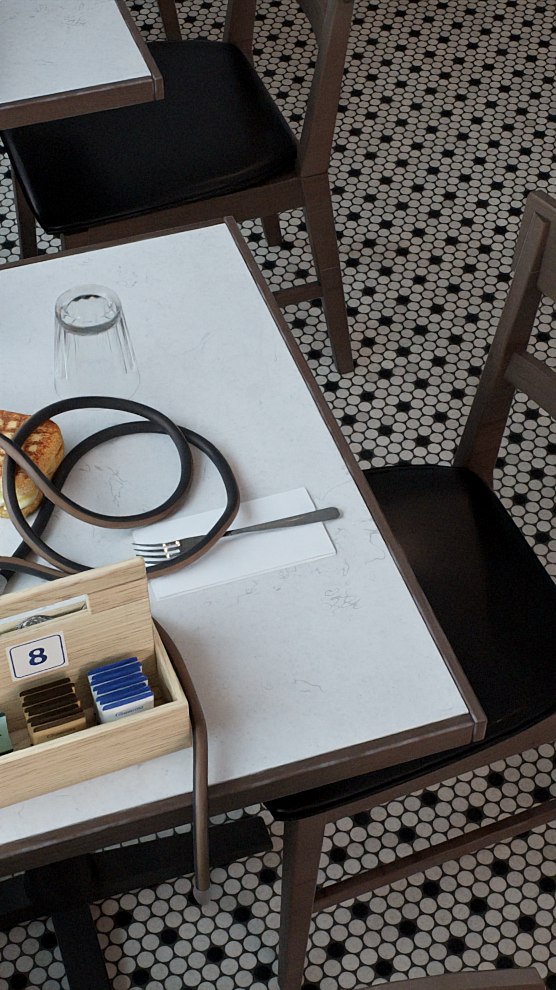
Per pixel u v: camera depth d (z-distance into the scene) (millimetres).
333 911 1983
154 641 1264
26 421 1429
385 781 1593
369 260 2818
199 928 1970
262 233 2872
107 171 2252
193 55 2451
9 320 1612
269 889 2004
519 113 3109
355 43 3279
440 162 3007
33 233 2657
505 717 1638
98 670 1238
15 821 1227
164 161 2267
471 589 1747
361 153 3028
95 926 1973
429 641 1338
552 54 3244
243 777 1252
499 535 1799
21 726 1271
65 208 2204
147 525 1427
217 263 1668
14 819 1229
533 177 2973
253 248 2844
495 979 1075
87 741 1211
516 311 1717
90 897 1941
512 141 3048
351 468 1471
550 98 3141
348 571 1389
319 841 1652
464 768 1683
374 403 2579
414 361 2644
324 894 1777
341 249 2839
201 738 1246
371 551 1404
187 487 1444
